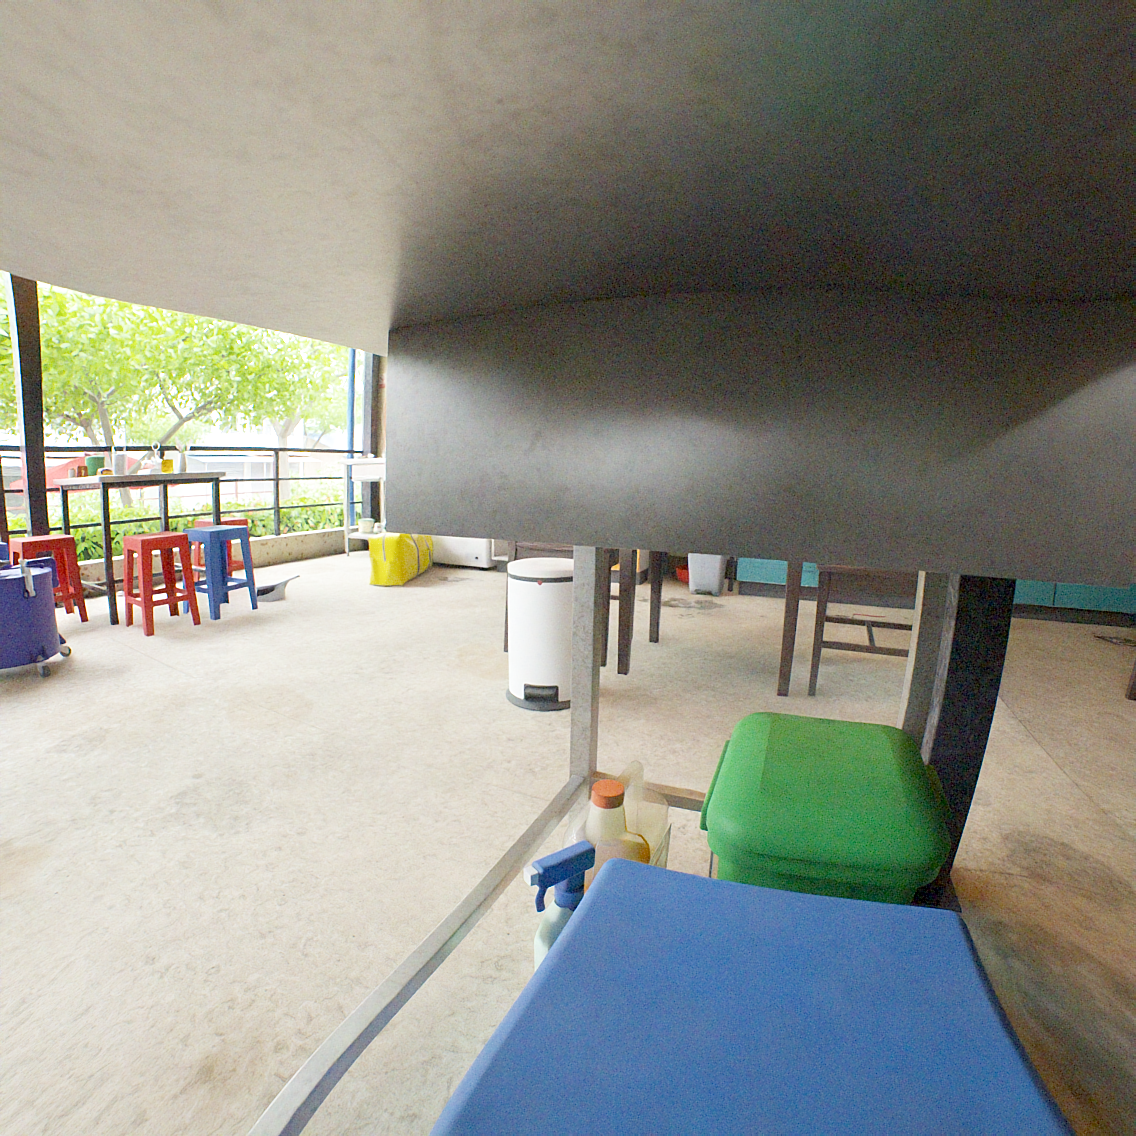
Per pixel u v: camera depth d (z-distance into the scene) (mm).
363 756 1330
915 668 670
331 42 98
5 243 177
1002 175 131
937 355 246
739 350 289
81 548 3506
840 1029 272
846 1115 227
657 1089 244
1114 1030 556
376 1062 520
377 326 370
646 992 319
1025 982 599
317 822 1028
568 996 316
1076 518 224
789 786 537
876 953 329
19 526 3260
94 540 3605
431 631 2505
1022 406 230
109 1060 504
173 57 100
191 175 143
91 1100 477
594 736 897
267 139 131
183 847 865
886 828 448
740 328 287
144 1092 478
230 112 117
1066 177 130
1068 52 96
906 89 105
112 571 2249
